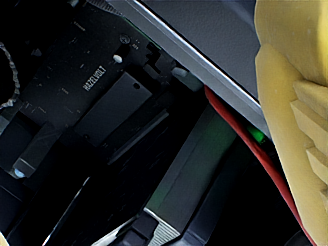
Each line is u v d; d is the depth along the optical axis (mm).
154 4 182
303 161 74
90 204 505
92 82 493
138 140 502
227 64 187
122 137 528
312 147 72
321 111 64
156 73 415
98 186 528
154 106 484
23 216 543
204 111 400
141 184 399
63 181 564
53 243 534
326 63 63
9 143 564
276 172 301
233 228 469
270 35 70
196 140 393
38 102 540
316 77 66
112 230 385
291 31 66
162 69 452
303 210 79
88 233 440
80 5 431
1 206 548
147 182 389
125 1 191
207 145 395
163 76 457
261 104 74
